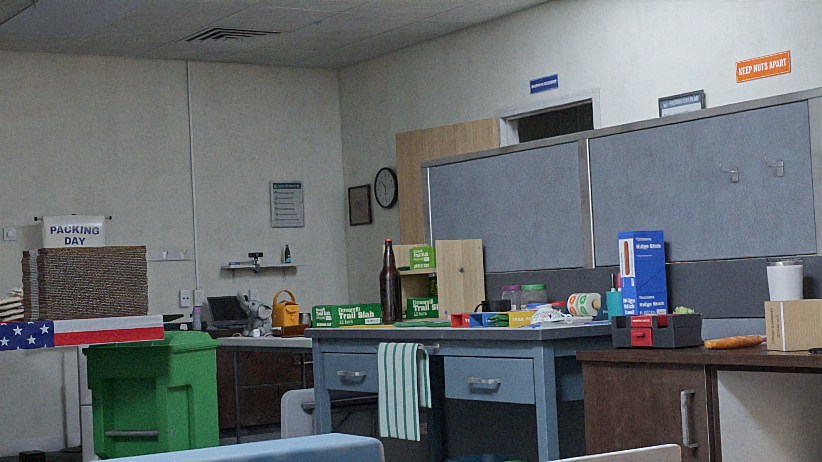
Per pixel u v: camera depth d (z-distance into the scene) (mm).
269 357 9473
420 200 9108
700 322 3418
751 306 3657
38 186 9062
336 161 10356
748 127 3657
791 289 3384
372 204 10032
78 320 5677
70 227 8969
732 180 3703
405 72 9624
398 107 9710
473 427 4749
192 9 8010
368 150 10065
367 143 10075
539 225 4418
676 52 7365
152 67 9566
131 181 9429
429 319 4626
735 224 3703
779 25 6760
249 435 9404
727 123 3721
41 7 7714
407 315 4675
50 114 9137
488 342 3800
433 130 9018
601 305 3992
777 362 2952
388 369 4109
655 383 3301
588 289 4216
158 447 6438
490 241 4644
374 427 4901
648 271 3829
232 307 9666
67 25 8250
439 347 4001
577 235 4260
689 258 3852
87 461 7870
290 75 10178
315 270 10198
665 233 3931
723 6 7072
